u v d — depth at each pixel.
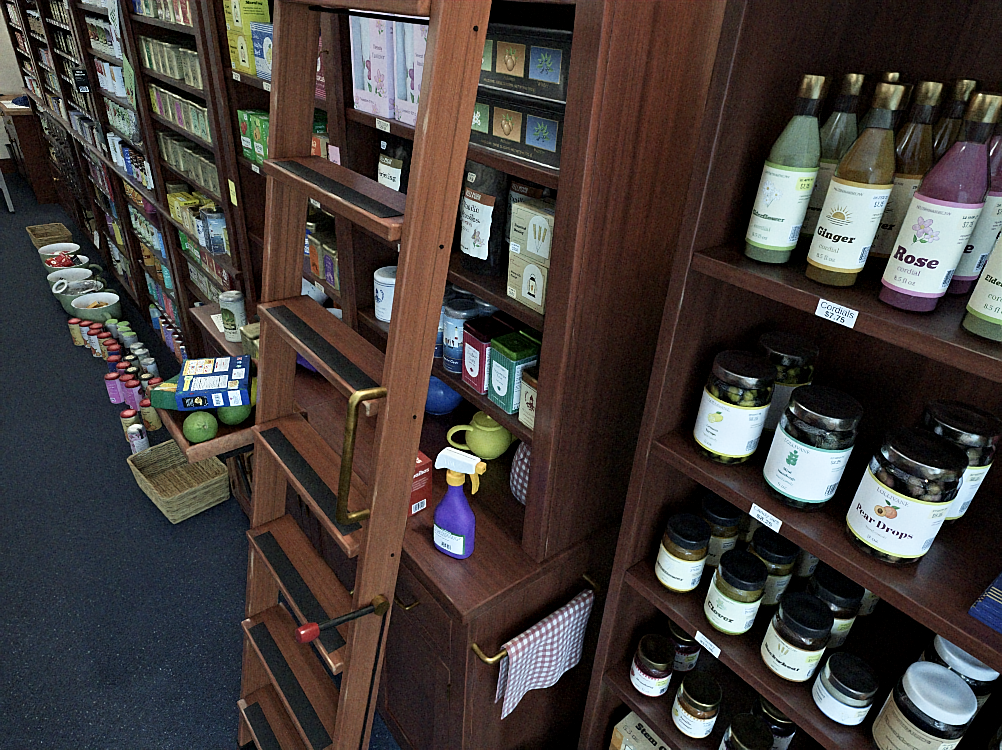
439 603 1.232
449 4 0.702
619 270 0.999
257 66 1.670
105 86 3.111
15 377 3.270
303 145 1.091
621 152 0.890
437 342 1.379
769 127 0.780
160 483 2.645
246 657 1.510
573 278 0.939
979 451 0.745
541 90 0.933
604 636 1.150
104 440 2.869
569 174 0.884
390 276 1.497
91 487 2.603
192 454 1.232
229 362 1.345
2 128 6.301
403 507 0.996
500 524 1.309
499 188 1.128
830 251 0.690
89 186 4.148
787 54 0.740
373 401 0.903
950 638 0.680
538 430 1.103
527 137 0.982
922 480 0.687
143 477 2.461
